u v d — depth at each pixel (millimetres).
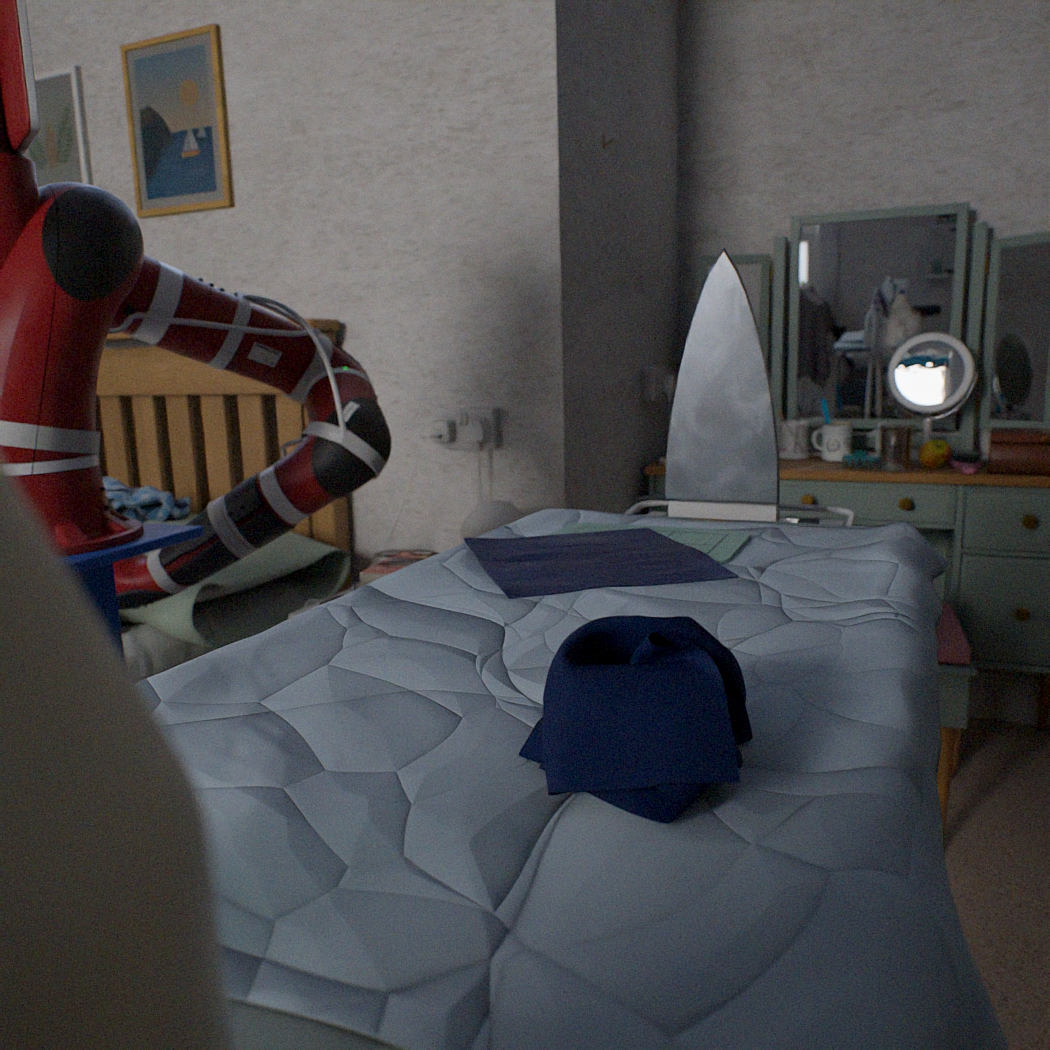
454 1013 227
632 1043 216
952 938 264
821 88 2378
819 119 2394
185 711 431
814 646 505
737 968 241
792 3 2367
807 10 2356
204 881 96
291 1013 230
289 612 1881
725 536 800
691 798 317
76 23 2167
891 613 541
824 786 334
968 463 2088
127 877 84
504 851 303
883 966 239
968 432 2313
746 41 2431
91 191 908
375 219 1933
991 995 1427
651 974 241
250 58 1985
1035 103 2190
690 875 286
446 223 1866
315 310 2040
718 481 916
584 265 1910
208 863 99
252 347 1204
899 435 2066
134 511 1859
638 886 281
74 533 888
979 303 2247
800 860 283
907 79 2292
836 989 230
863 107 2346
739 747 378
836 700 424
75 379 885
